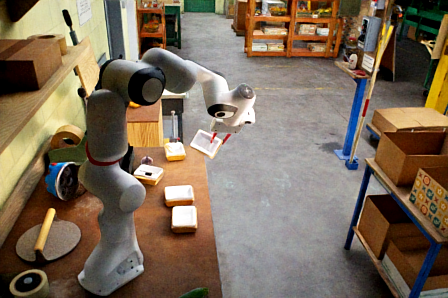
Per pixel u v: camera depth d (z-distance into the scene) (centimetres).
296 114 468.9
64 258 128.1
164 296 116.1
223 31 920.4
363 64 328.3
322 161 366.0
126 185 103.8
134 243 122.2
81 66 196.6
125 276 121.1
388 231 209.5
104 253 117.5
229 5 1123.1
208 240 139.4
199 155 196.0
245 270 237.5
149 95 97.2
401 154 192.7
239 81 576.4
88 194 161.6
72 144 184.6
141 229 143.2
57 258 127.3
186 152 198.3
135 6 592.2
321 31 708.3
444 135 218.0
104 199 106.1
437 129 364.9
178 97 264.9
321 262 246.1
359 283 231.3
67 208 152.4
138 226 144.6
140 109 224.9
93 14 299.2
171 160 189.6
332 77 615.9
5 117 98.8
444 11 810.2
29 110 103.6
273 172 344.1
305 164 359.5
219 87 132.6
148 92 96.6
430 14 791.2
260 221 281.2
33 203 154.3
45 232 129.5
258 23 883.2
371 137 410.3
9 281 116.1
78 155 176.6
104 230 114.9
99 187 106.5
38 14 181.0
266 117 456.6
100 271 115.3
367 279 234.4
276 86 562.5
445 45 399.2
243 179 331.6
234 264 241.6
